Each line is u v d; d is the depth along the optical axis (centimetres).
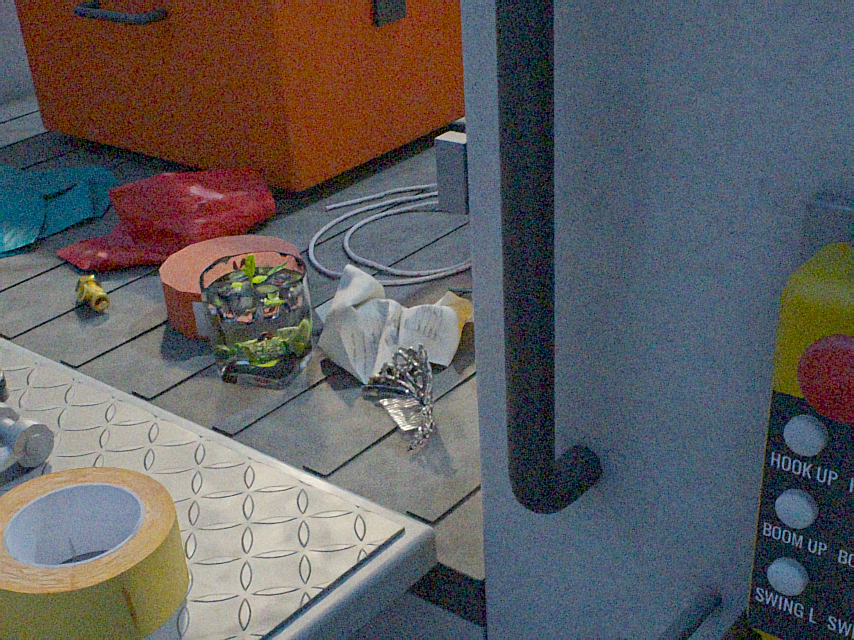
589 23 52.7
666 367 58.5
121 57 140.8
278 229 128.4
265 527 75.3
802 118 48.3
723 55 49.3
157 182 119.4
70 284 119.9
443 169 62.3
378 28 133.3
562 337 62.0
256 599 69.3
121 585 64.6
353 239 124.6
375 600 71.5
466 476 85.4
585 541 67.8
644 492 63.1
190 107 136.7
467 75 58.4
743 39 48.5
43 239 130.8
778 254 51.8
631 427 61.7
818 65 46.9
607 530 66.2
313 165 131.7
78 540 73.6
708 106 50.8
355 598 69.8
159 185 119.5
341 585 70.3
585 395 62.8
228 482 79.9
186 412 96.5
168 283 106.7
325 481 79.8
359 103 134.5
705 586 63.3
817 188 49.3
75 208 134.3
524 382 56.7
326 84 129.5
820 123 47.9
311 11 124.6
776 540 50.7
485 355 66.3
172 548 67.7
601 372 61.3
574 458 63.6
